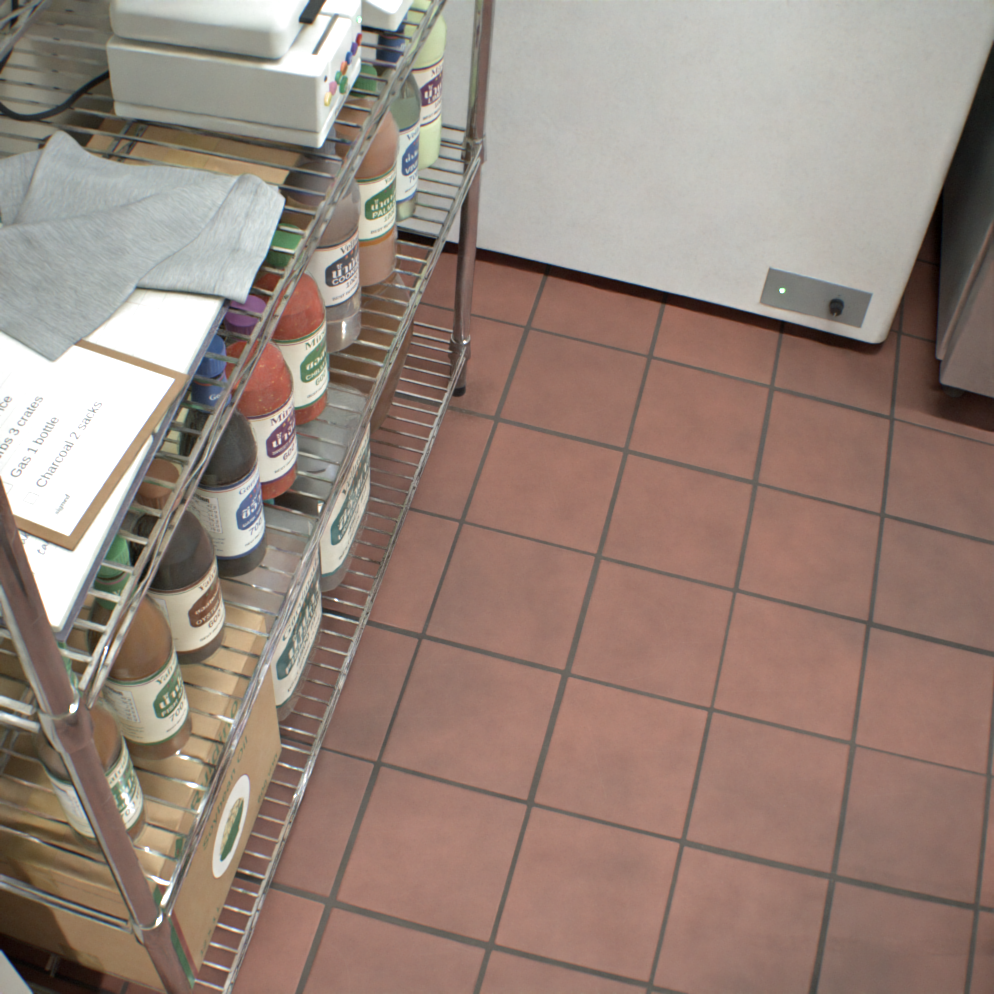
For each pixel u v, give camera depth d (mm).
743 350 2285
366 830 1748
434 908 1691
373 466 2093
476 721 1851
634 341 2279
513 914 1692
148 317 1031
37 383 982
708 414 2197
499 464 2110
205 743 1344
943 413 2235
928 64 1827
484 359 2234
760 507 2094
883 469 2154
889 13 1783
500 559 2008
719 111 1990
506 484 2089
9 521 697
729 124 2003
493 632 1935
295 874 1705
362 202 1507
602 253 2265
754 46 1887
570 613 1962
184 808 1217
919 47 1810
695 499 2095
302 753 1806
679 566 2021
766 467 2141
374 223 1537
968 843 1779
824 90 1911
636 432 2165
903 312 2369
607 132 2073
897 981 1659
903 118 1908
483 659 1909
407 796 1780
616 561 2019
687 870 1741
